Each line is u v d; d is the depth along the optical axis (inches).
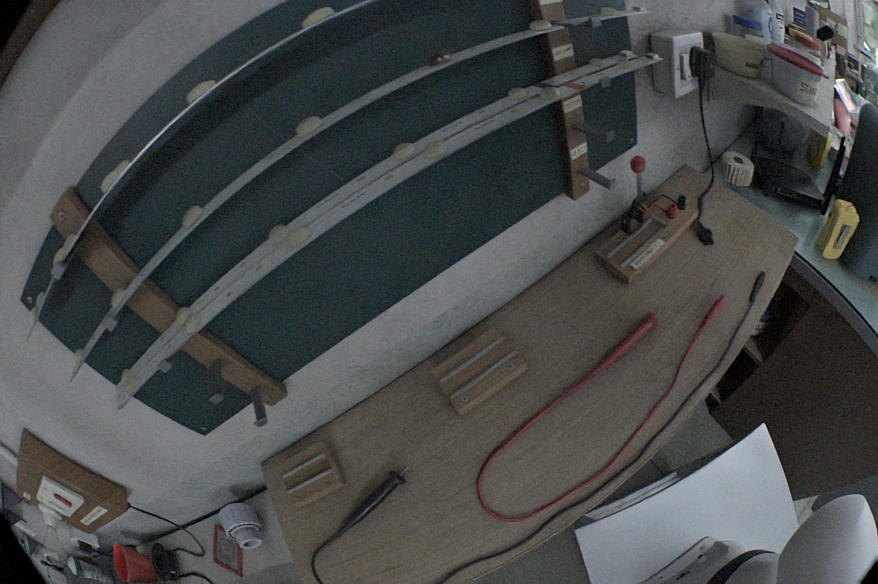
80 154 4.09
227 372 10.08
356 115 8.26
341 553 10.97
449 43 8.11
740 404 27.78
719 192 16.94
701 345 12.25
